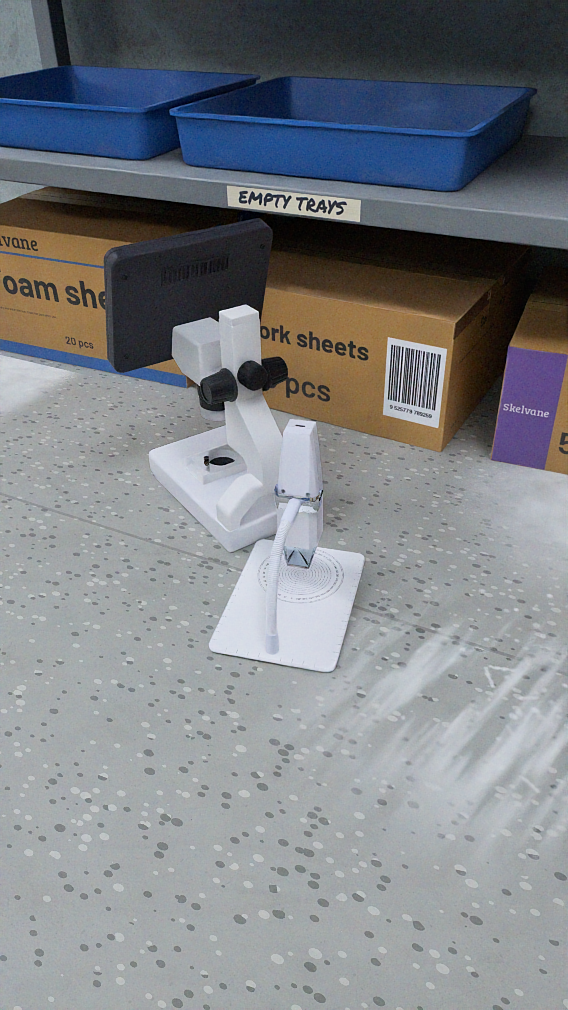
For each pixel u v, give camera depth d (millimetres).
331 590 761
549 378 871
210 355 809
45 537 846
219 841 556
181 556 816
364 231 1153
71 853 550
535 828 560
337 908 516
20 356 1225
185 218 1118
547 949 493
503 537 832
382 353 940
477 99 1025
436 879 531
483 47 1048
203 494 858
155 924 510
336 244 1106
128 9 1239
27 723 643
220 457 919
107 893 527
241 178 888
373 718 641
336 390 1002
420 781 592
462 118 1043
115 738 630
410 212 804
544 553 809
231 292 847
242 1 1155
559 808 572
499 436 933
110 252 746
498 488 907
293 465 691
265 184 864
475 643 708
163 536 844
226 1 1166
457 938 499
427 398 941
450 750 615
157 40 1244
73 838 560
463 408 1007
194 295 821
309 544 732
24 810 579
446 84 1034
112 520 869
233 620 729
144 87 1226
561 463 921
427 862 540
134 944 500
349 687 668
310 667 681
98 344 1150
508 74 1051
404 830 560
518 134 989
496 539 830
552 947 494
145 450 989
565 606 745
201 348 799
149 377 1143
